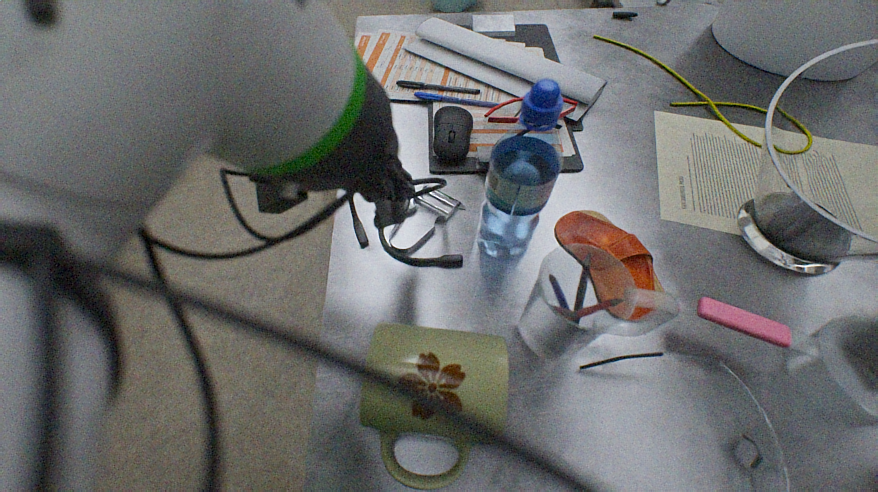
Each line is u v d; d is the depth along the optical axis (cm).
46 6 11.1
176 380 128.6
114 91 12.3
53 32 11.0
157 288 10.1
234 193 174.8
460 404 33.7
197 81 13.8
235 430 119.9
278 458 115.5
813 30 66.7
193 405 124.1
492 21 83.9
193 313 142.1
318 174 24.0
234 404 124.2
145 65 12.4
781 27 69.3
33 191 12.2
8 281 9.7
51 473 5.9
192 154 16.1
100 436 10.0
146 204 15.7
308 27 17.1
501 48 74.2
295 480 112.3
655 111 68.9
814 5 64.3
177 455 116.2
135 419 121.9
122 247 16.8
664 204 56.9
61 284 10.8
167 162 15.0
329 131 20.8
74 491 8.1
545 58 73.5
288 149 20.0
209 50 13.5
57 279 10.7
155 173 14.9
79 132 12.2
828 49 68.0
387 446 36.9
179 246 158.9
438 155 60.5
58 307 8.7
